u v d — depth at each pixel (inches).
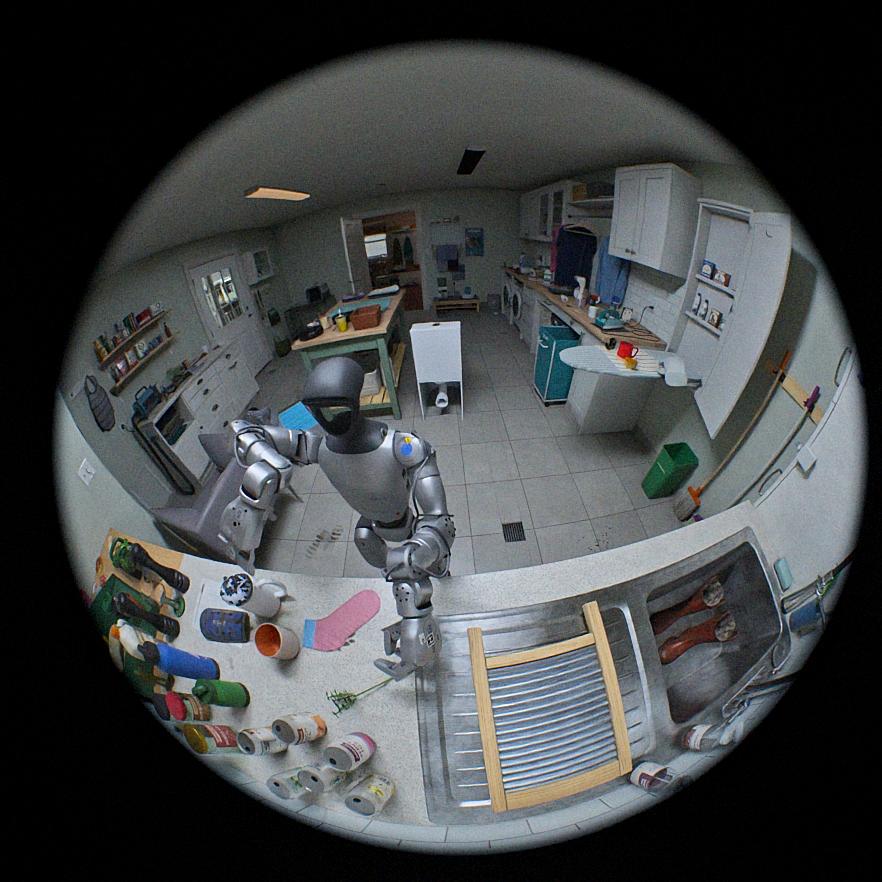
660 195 32.41
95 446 28.09
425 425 91.30
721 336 36.48
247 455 15.30
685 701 11.92
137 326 40.17
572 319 78.30
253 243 105.55
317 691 13.72
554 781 7.61
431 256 159.27
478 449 82.39
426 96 20.25
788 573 12.91
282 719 8.78
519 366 119.37
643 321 69.61
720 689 9.59
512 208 136.37
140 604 12.56
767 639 10.75
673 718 10.12
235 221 68.80
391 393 85.54
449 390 106.15
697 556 19.96
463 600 20.40
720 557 19.63
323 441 22.62
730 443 42.84
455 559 57.86
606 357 51.23
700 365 49.65
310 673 14.81
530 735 11.12
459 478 74.68
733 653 14.94
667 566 20.07
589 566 21.66
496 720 12.49
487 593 20.76
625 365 47.90
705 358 47.34
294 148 29.39
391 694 14.41
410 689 14.83
